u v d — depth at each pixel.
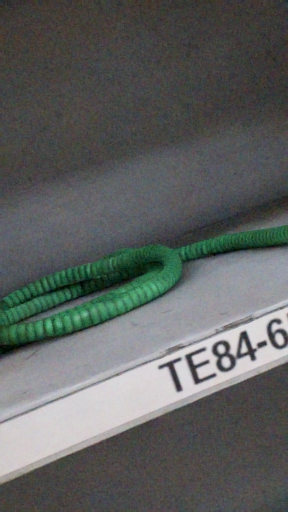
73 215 1.172
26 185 1.158
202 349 0.556
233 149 1.222
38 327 0.718
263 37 1.233
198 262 0.881
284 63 1.240
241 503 1.220
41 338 0.720
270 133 1.234
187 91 1.208
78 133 1.174
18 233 1.156
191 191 1.208
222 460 1.215
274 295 0.595
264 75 1.233
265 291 0.619
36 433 0.532
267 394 1.230
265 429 1.229
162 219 1.199
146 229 1.194
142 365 0.548
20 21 1.159
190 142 1.209
